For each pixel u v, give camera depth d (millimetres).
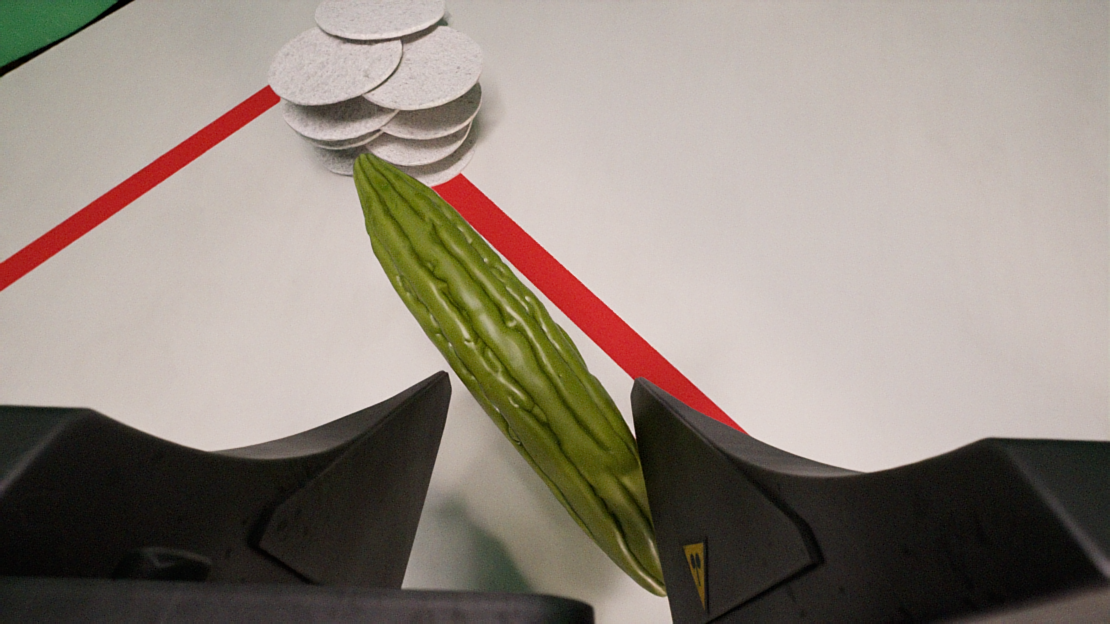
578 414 131
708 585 85
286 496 60
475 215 279
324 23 243
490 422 235
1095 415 219
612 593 205
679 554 102
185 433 243
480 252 137
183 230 289
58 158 316
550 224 274
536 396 128
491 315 127
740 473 73
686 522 97
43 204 303
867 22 315
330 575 73
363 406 242
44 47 727
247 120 318
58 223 297
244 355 256
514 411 129
